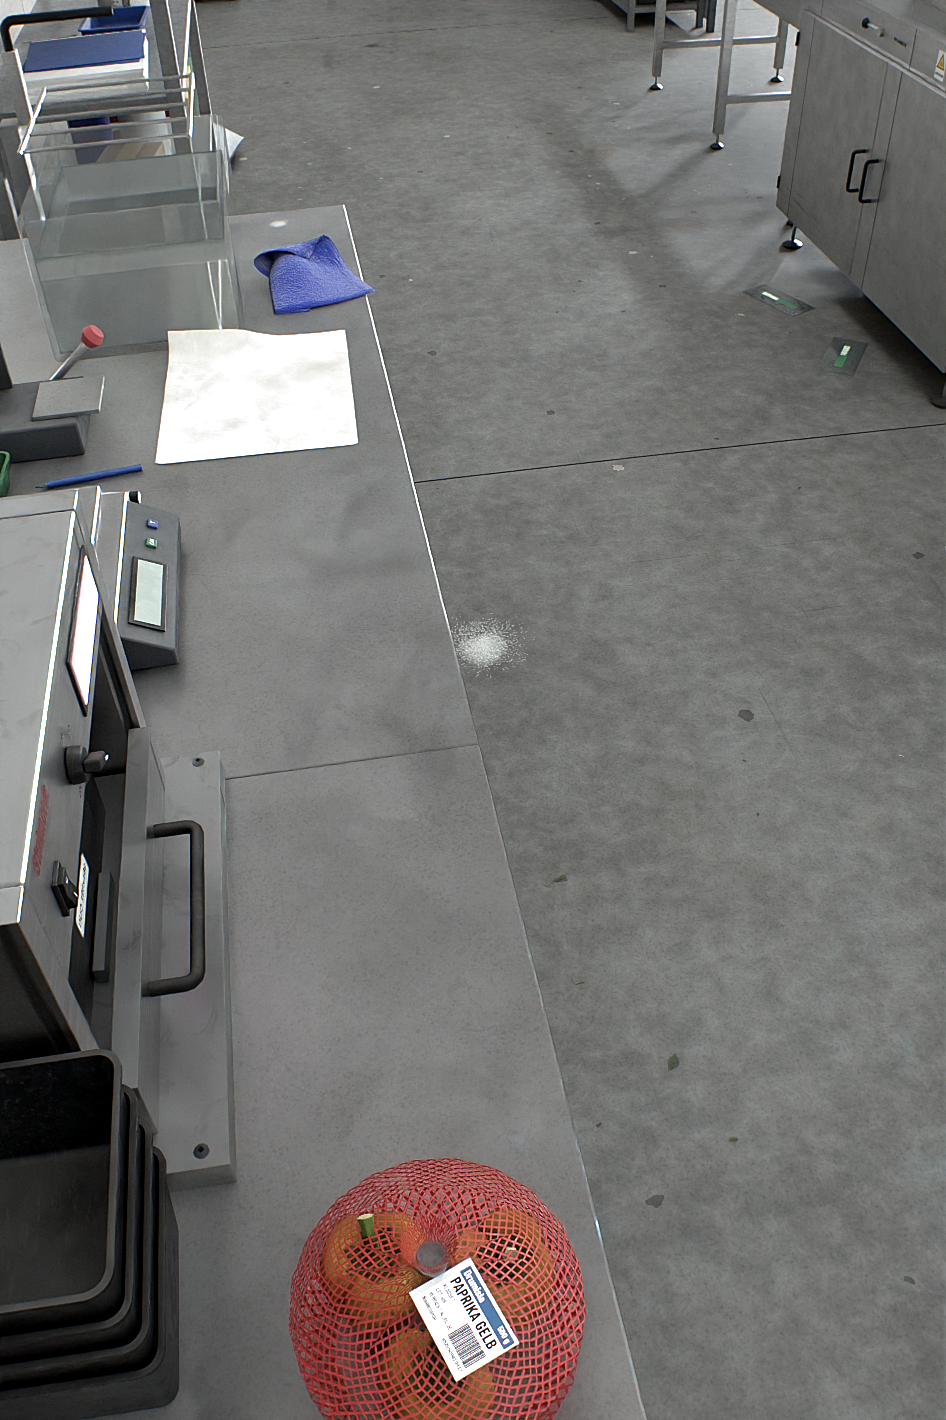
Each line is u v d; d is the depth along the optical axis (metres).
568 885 2.160
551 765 2.383
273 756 1.158
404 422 3.401
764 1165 1.757
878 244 3.520
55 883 0.686
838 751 2.387
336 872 1.050
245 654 1.273
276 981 0.968
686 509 3.035
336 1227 0.733
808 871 2.165
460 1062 0.909
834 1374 1.537
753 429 3.319
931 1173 1.737
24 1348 0.618
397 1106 0.883
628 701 2.514
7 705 0.733
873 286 3.591
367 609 1.323
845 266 3.755
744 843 2.219
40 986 0.650
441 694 1.217
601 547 2.923
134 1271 0.648
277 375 1.735
